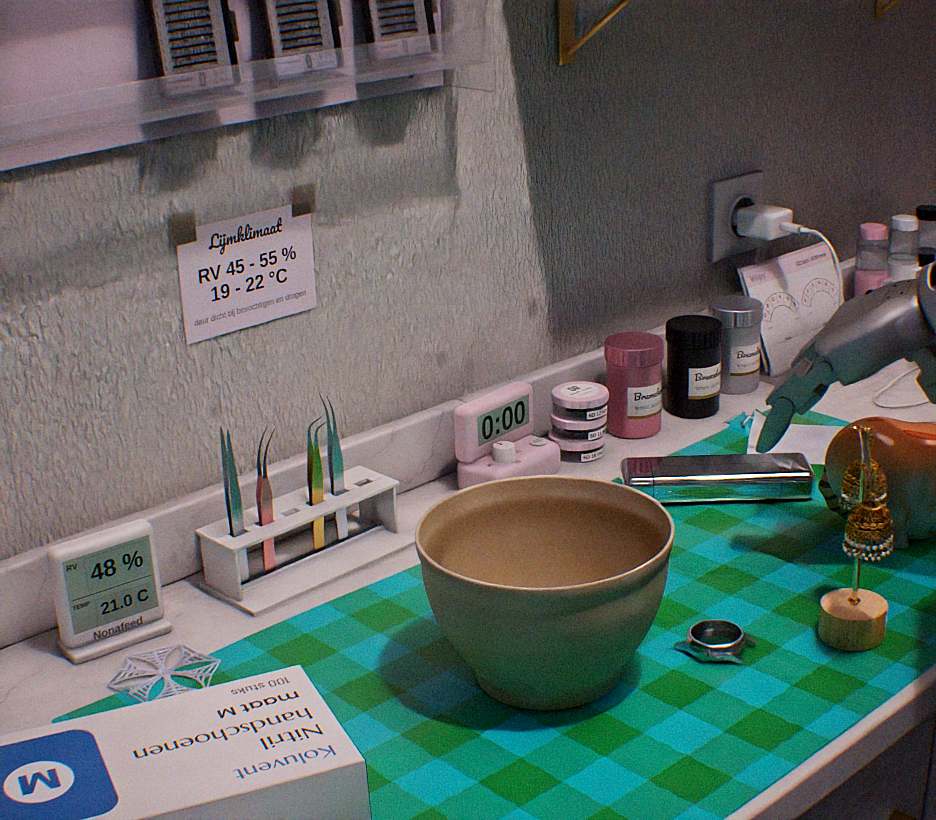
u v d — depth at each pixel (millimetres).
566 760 880
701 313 1489
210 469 1129
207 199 1067
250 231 1099
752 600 1056
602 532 1004
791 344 1494
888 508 1095
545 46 1261
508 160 1264
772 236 1446
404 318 1227
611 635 888
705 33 1401
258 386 1141
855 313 1016
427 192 1211
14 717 936
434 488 1260
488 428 1236
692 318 1393
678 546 1142
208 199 1068
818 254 1544
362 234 1175
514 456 1235
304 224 1132
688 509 1202
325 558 1135
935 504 1101
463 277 1262
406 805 842
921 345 988
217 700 839
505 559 1014
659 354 1325
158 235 1046
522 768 874
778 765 864
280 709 829
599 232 1365
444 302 1254
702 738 895
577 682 910
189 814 746
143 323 1056
